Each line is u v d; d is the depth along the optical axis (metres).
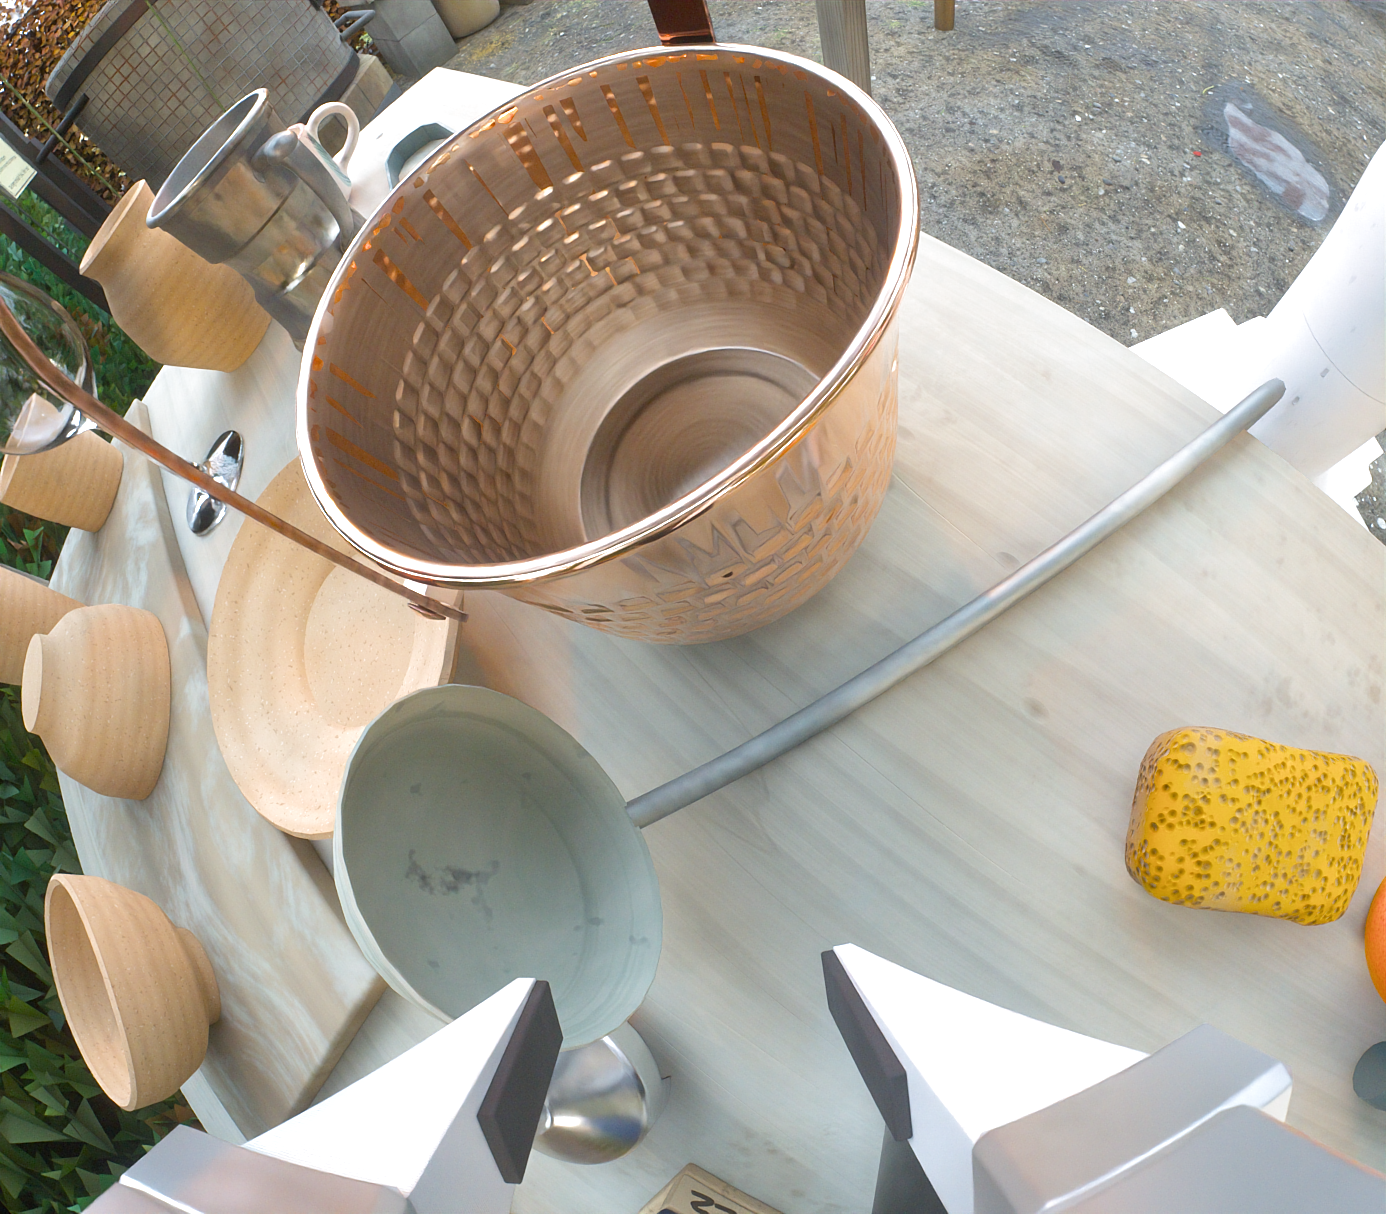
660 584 0.107
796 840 0.175
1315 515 0.185
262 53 0.596
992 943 0.157
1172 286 1.093
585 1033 0.097
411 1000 0.077
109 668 0.166
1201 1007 0.137
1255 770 0.134
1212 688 0.173
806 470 0.102
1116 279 1.110
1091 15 1.485
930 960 0.157
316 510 0.213
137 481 0.259
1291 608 0.177
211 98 0.561
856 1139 0.136
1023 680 0.183
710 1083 0.148
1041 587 0.192
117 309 0.190
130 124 0.468
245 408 0.276
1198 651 0.177
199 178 0.152
